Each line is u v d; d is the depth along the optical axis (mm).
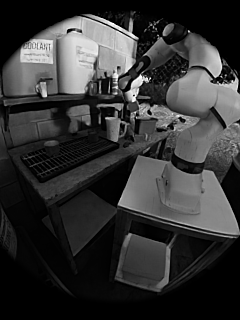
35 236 1094
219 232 338
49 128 966
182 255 1044
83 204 1145
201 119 418
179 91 336
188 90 329
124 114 1600
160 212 400
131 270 778
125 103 1538
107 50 1090
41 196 444
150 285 732
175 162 450
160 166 651
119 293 777
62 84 676
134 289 809
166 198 443
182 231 383
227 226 352
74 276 857
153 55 587
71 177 553
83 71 676
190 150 405
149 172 596
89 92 761
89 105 1181
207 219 379
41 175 506
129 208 408
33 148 765
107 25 971
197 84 324
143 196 458
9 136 715
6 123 601
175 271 923
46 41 471
